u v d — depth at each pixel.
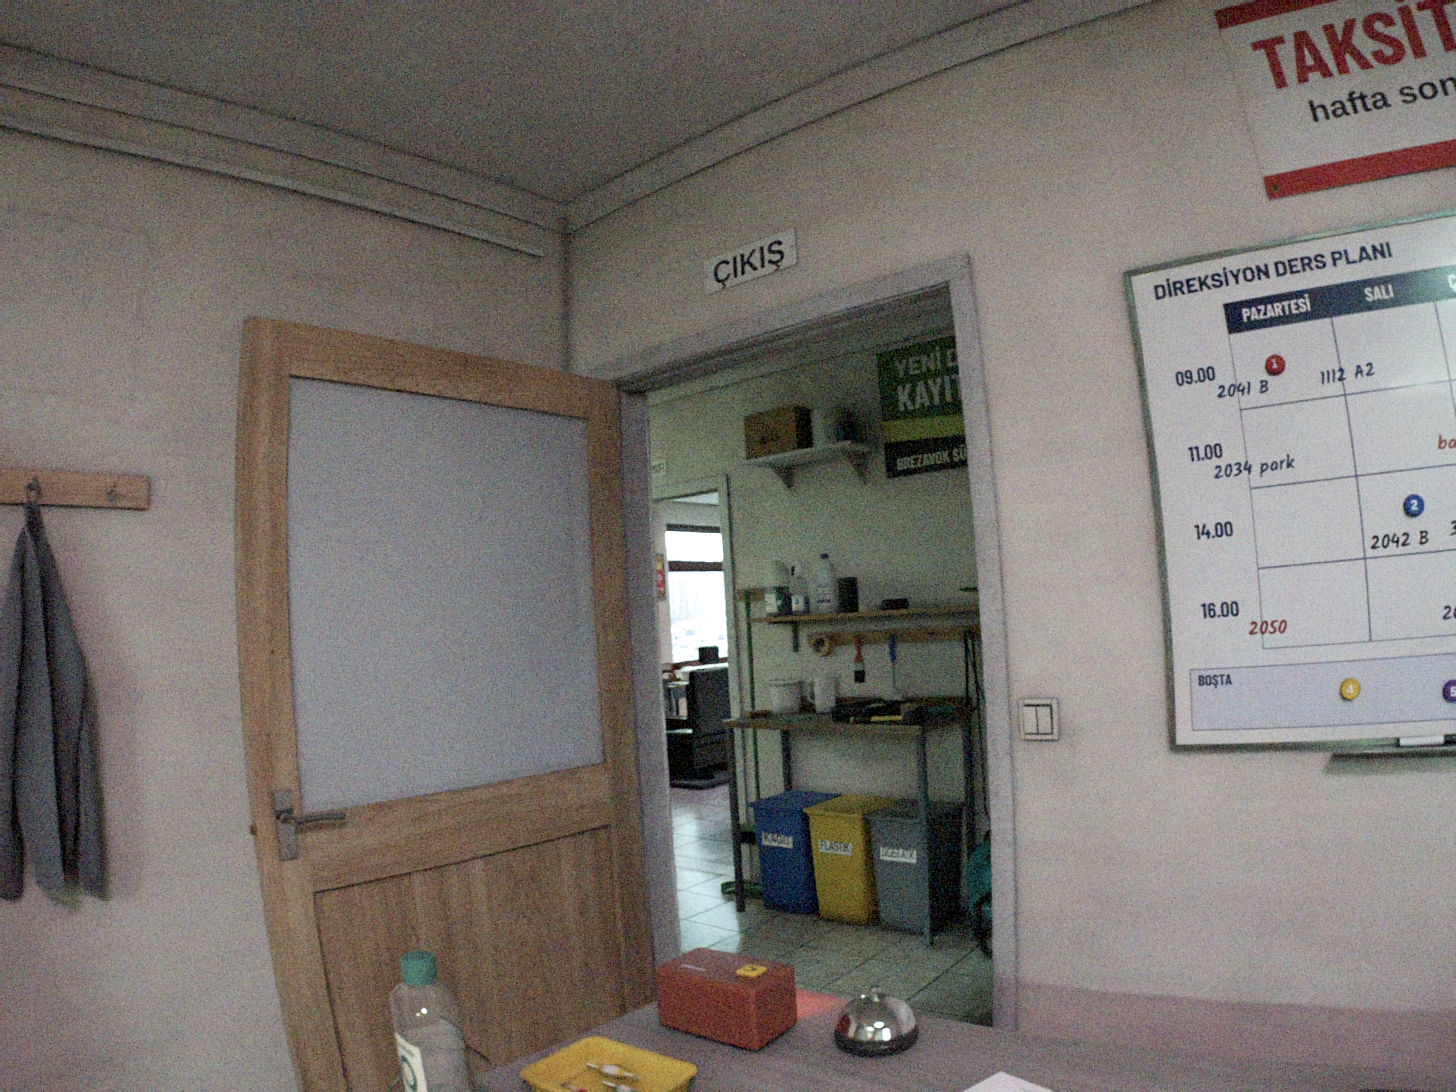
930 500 3.949
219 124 1.789
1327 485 1.379
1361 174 1.318
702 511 10.092
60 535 1.504
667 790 2.568
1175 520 1.557
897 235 1.957
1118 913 1.597
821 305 2.068
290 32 1.565
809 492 4.362
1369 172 1.308
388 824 1.834
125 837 1.537
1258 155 1.445
